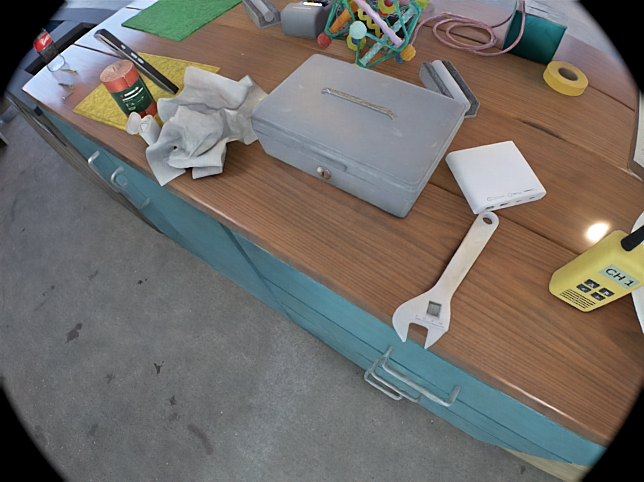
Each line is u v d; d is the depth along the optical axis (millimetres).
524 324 330
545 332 324
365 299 358
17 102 1006
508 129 464
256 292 1052
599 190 402
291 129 381
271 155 463
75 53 706
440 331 323
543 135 455
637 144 433
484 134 461
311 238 399
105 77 450
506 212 397
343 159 363
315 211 418
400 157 345
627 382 286
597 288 285
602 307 329
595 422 274
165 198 611
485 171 405
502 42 577
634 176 412
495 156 415
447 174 431
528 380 304
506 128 465
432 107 379
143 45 669
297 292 604
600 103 487
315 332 1008
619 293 269
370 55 513
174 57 626
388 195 366
